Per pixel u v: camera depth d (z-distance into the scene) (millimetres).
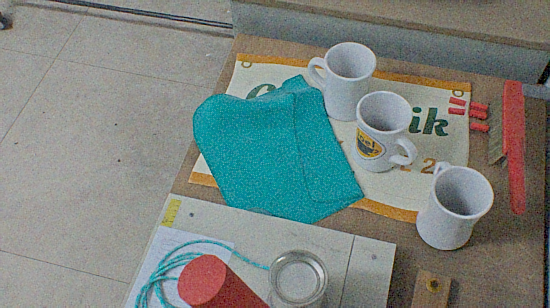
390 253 850
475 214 846
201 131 1025
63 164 1939
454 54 1105
